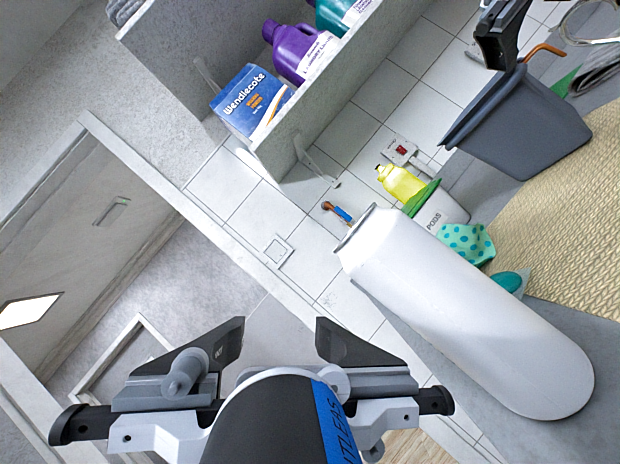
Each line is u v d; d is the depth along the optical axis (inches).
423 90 27.69
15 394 29.87
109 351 79.72
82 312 77.38
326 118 26.05
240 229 27.56
